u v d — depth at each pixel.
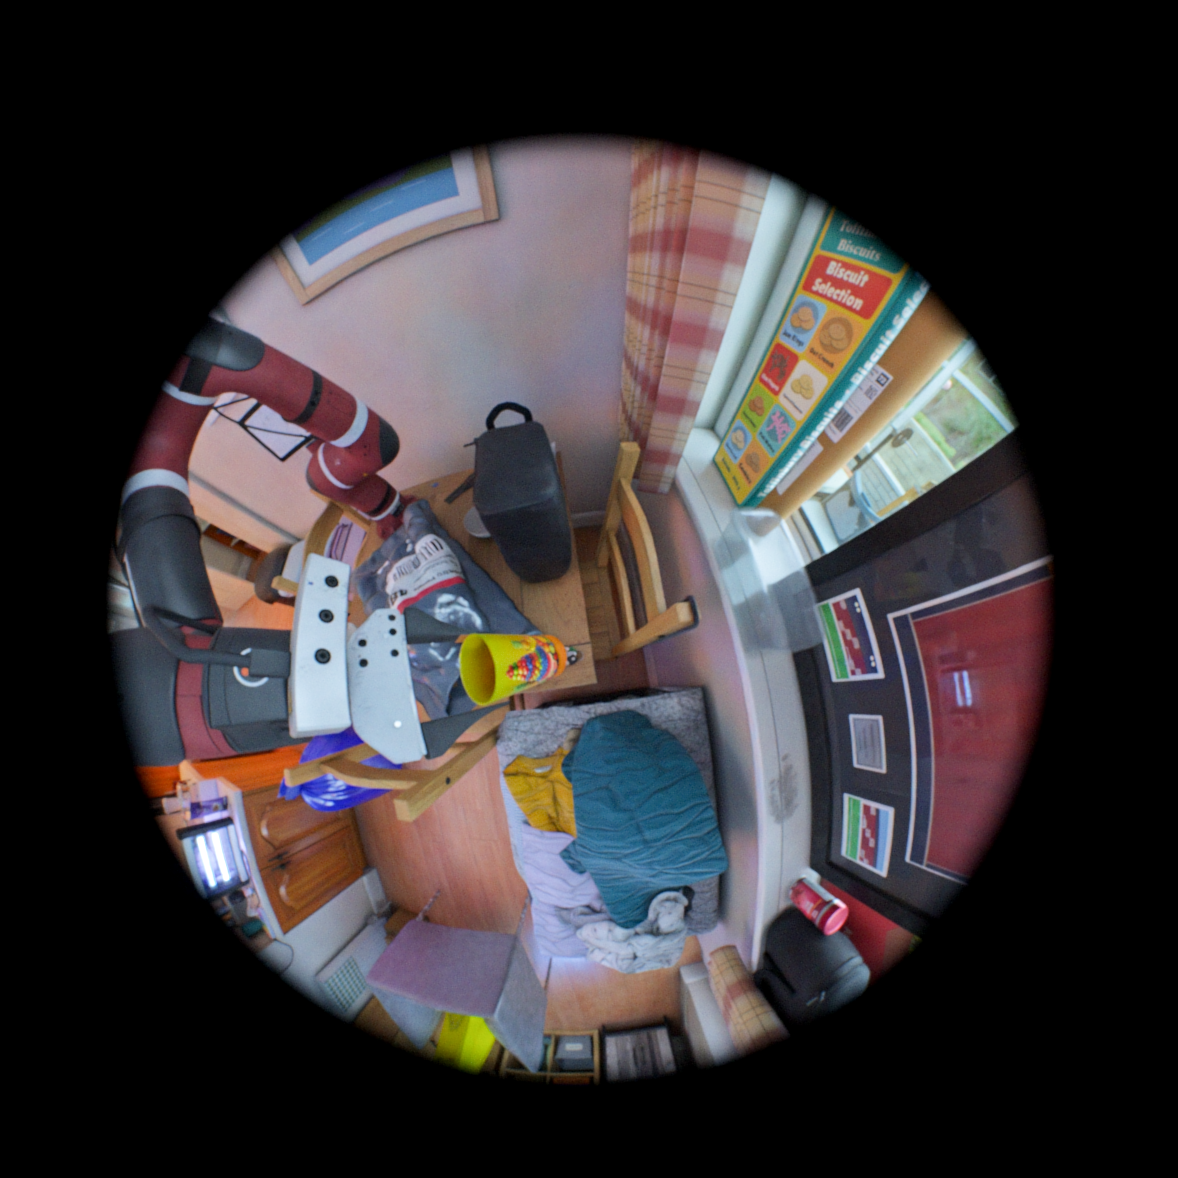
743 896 0.330
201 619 0.078
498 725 0.698
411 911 0.736
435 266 0.210
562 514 0.390
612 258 0.263
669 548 0.774
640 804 0.375
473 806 1.034
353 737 0.825
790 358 0.207
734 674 0.487
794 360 0.202
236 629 0.060
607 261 0.271
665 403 0.357
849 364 0.126
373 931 0.479
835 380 0.158
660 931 0.304
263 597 0.730
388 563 0.553
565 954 0.332
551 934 0.371
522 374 0.582
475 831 0.984
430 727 0.162
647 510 0.913
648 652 1.179
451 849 0.937
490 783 1.079
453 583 0.489
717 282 0.138
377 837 0.917
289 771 0.233
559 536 0.419
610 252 0.247
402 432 0.657
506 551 0.415
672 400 0.348
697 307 0.181
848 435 0.183
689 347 0.245
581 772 0.471
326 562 0.084
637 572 1.233
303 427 0.191
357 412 0.257
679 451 0.461
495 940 0.520
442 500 0.707
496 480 0.320
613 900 0.349
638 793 0.390
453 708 0.517
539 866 0.443
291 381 0.119
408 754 0.137
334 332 0.244
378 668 0.151
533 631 0.531
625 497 0.474
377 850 0.882
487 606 0.564
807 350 0.172
